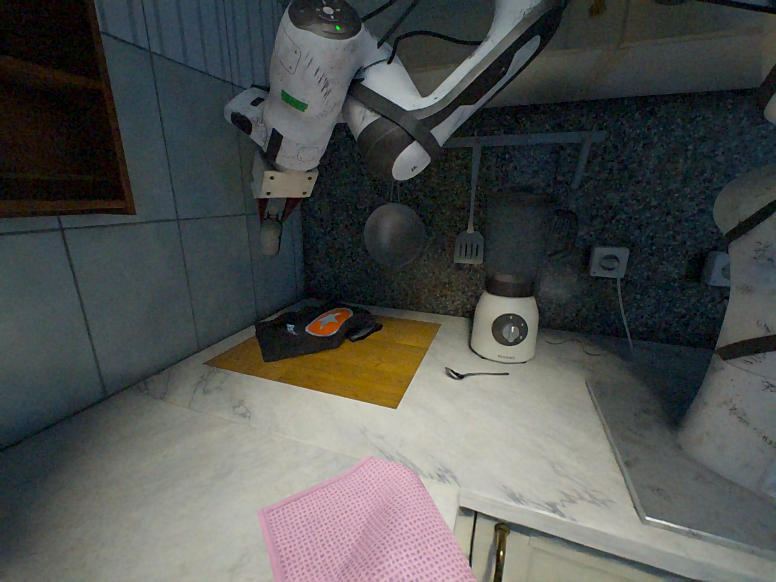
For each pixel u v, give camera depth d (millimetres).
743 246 420
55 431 517
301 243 1124
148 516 383
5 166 446
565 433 520
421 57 566
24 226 474
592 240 835
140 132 607
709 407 448
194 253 740
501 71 362
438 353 777
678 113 717
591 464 461
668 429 513
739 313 415
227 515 385
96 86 466
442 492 416
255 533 365
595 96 726
